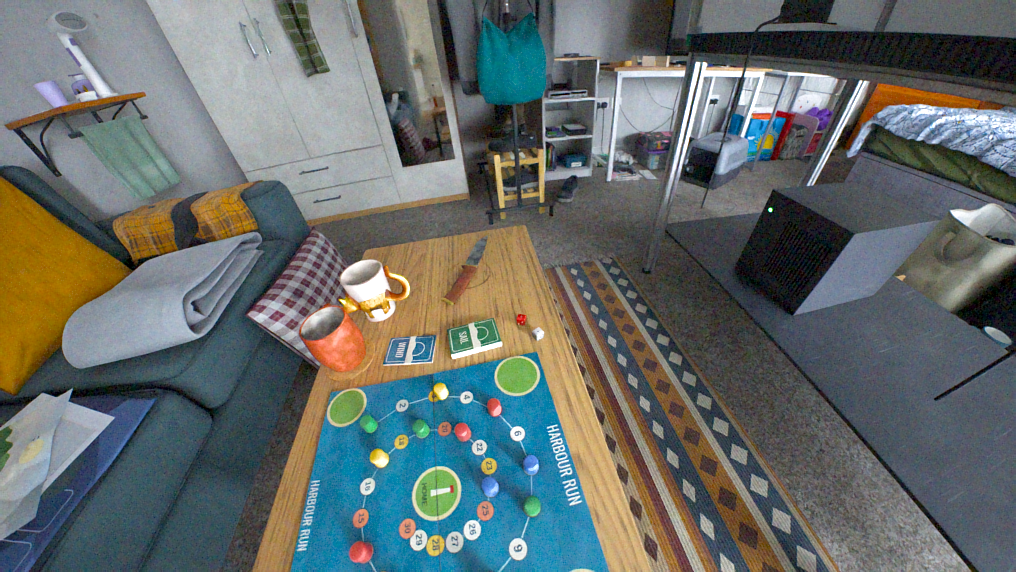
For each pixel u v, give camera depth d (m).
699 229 1.079
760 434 0.696
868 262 0.617
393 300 0.552
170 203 0.803
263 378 0.692
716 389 0.813
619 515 0.292
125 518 0.331
